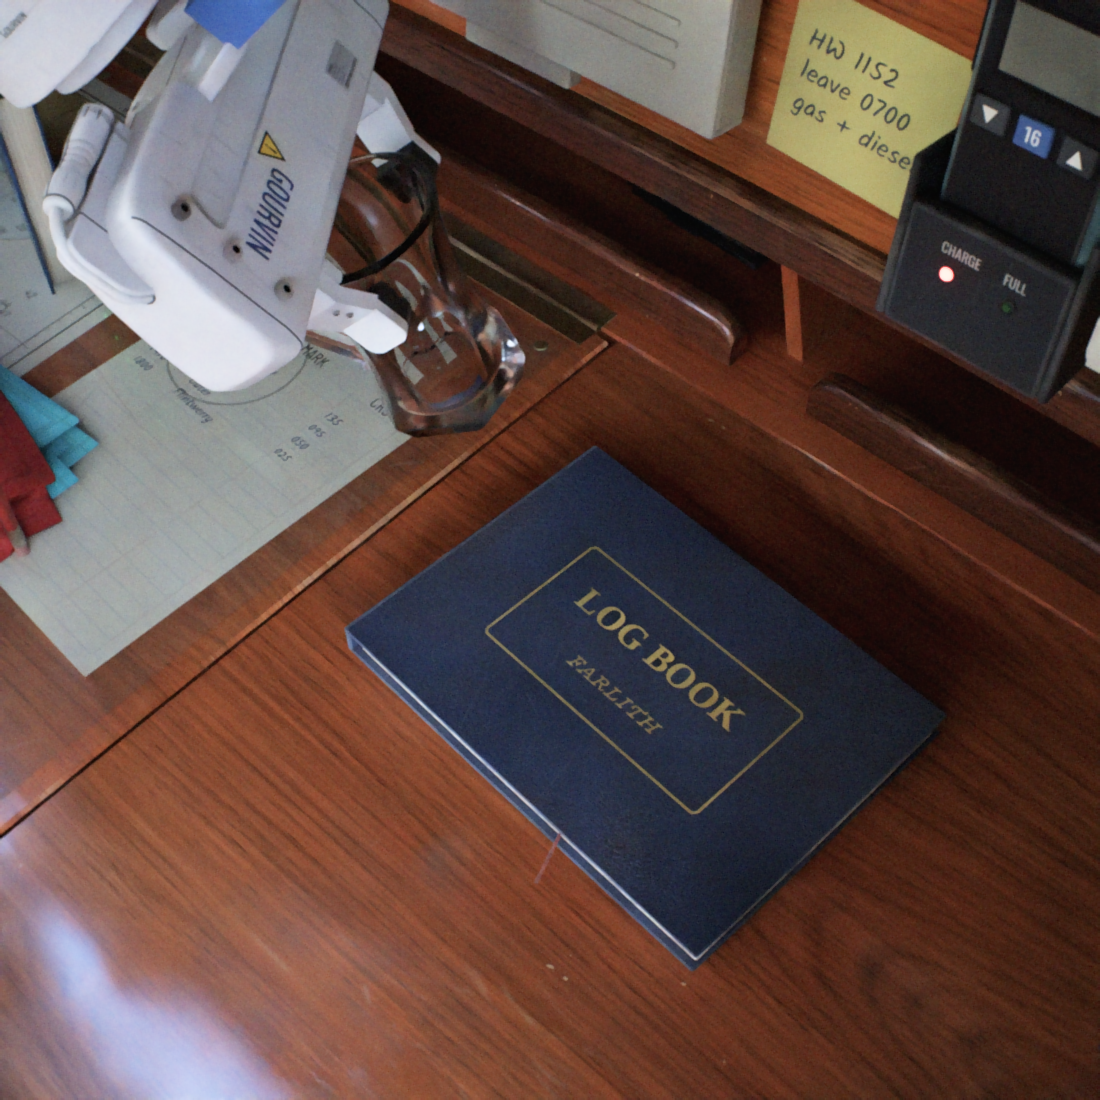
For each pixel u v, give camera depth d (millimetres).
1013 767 629
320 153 499
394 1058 557
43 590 702
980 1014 561
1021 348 483
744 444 749
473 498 731
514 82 646
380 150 567
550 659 651
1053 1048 550
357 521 724
